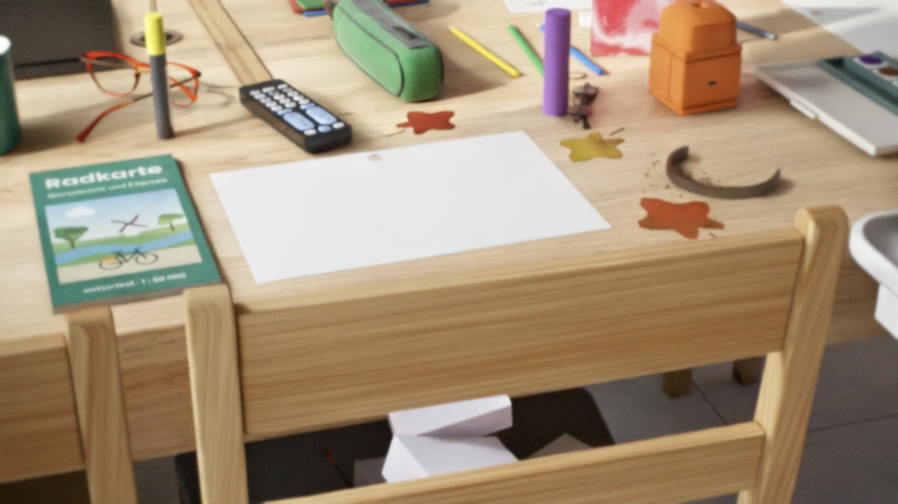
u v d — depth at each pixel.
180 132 1.425
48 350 0.867
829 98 1.467
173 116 1.459
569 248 1.214
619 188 1.312
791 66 1.537
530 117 1.451
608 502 1.079
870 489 2.156
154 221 1.247
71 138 1.415
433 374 0.965
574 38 1.644
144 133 1.424
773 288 1.000
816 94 1.475
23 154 1.383
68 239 1.219
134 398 1.175
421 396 0.973
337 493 1.022
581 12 1.685
